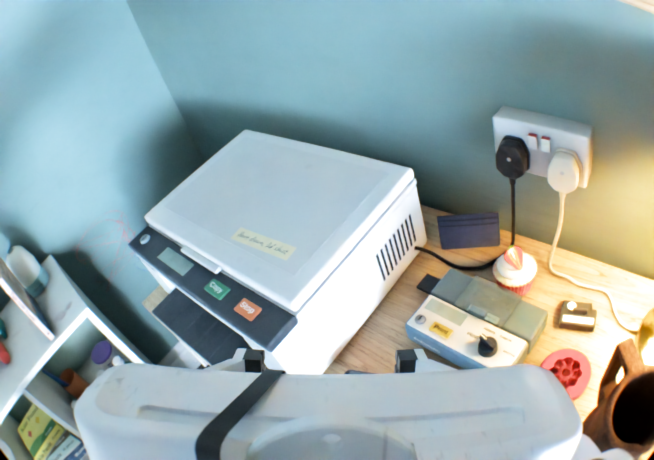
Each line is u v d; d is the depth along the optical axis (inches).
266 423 5.95
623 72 16.92
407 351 9.13
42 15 34.91
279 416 6.00
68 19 37.80
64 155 42.71
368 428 4.94
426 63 25.37
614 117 19.03
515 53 20.94
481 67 23.03
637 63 15.88
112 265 50.76
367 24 26.07
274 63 34.56
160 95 49.83
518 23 19.56
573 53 18.49
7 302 39.97
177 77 46.76
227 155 33.63
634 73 16.41
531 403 5.93
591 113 19.99
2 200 37.67
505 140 23.16
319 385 6.95
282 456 4.96
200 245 26.75
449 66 24.44
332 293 23.63
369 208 24.80
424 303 24.90
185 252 27.11
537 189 26.09
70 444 36.07
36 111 38.56
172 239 29.51
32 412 37.21
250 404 5.78
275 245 24.76
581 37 17.52
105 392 5.85
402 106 29.13
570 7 16.81
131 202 50.81
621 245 23.71
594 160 21.69
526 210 27.88
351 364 25.45
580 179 21.45
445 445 5.13
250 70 37.27
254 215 27.27
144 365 7.32
